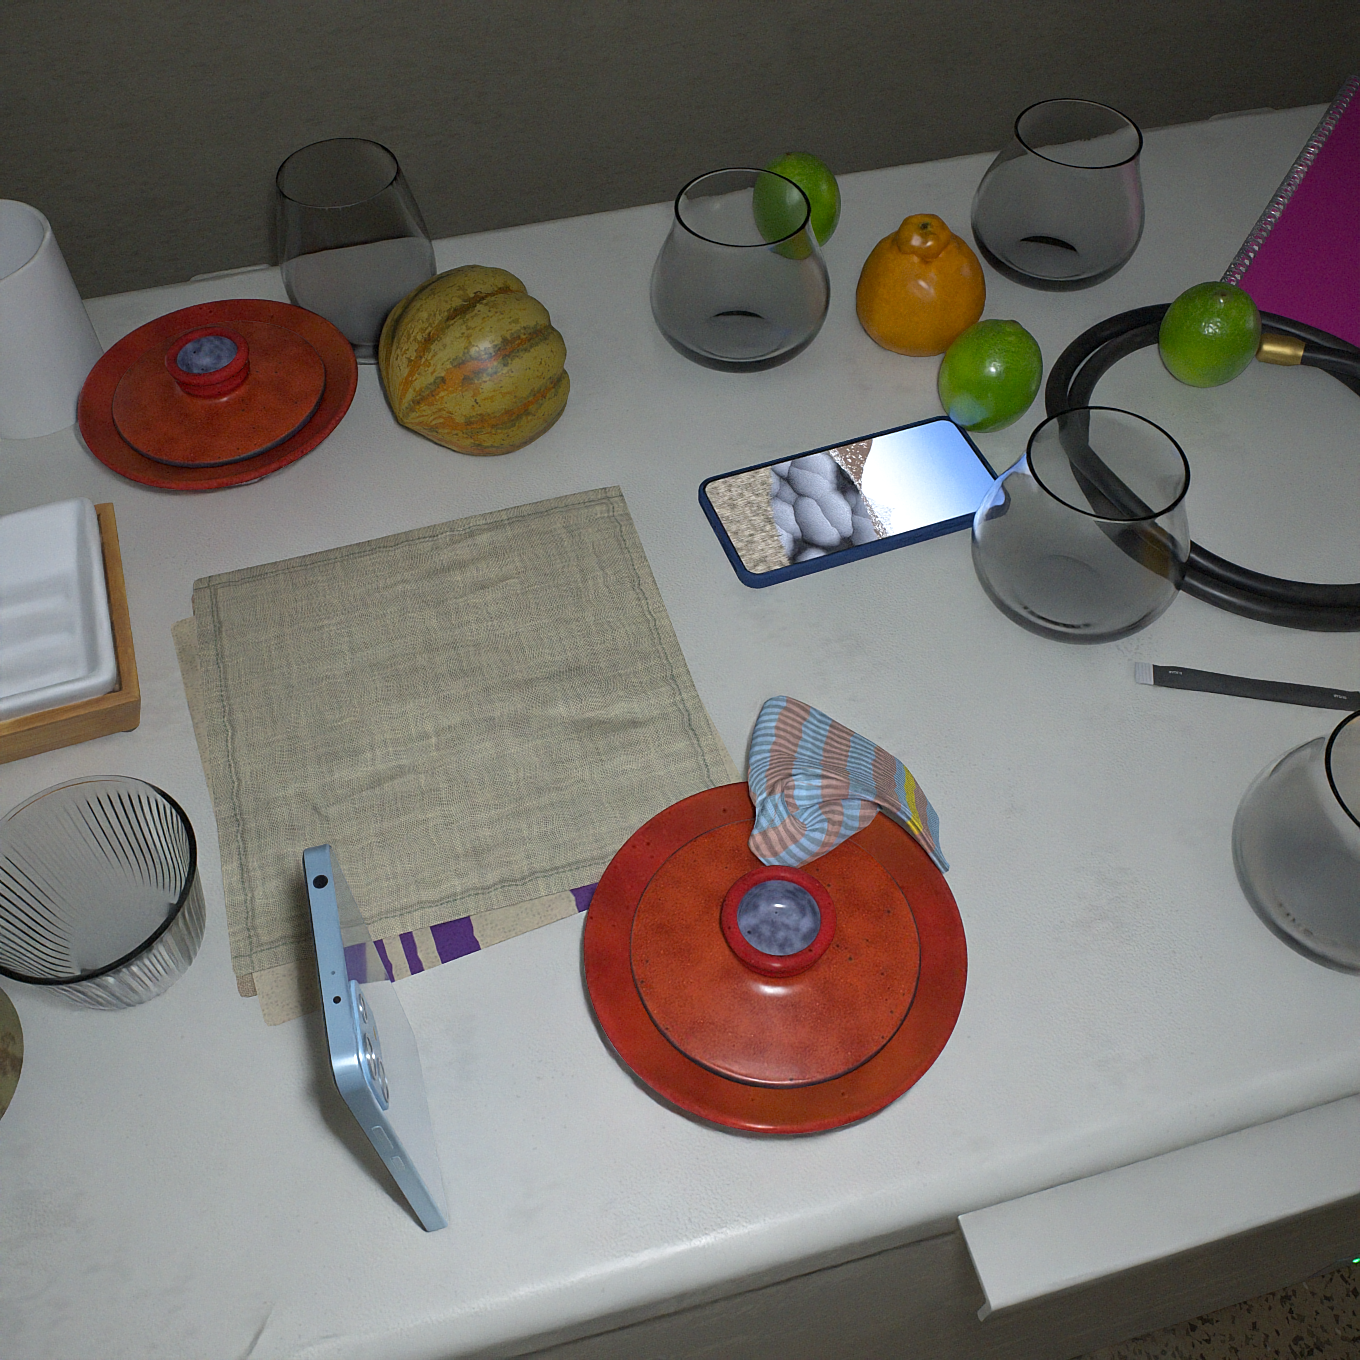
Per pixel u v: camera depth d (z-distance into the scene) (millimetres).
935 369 741
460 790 575
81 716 562
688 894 495
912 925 490
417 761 584
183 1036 513
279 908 542
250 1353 446
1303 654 623
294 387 662
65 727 567
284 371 667
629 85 886
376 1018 401
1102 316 769
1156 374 739
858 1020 467
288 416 651
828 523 660
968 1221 489
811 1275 538
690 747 588
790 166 754
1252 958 531
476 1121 494
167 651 624
